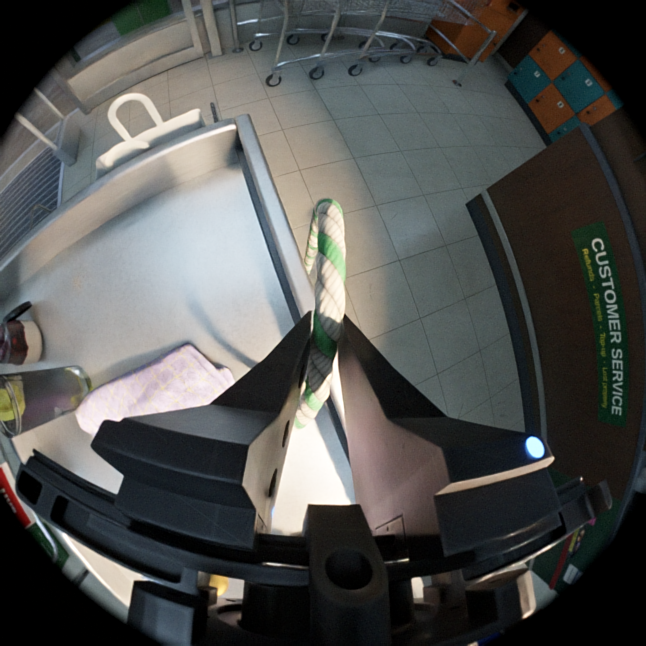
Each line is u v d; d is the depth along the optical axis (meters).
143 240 0.299
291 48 1.201
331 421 0.288
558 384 0.949
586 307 0.717
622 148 0.332
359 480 0.070
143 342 0.294
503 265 1.155
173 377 0.263
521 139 1.404
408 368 1.178
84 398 0.249
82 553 0.196
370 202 1.194
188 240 0.307
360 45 1.199
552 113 1.178
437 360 1.198
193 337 0.303
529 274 0.998
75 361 0.275
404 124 1.253
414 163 1.241
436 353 1.199
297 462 0.311
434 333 1.202
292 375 0.066
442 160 1.269
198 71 1.114
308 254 0.252
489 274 1.264
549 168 0.667
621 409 0.559
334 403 0.264
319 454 0.315
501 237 1.084
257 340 0.313
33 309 0.263
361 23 1.185
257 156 0.248
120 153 0.390
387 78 1.269
